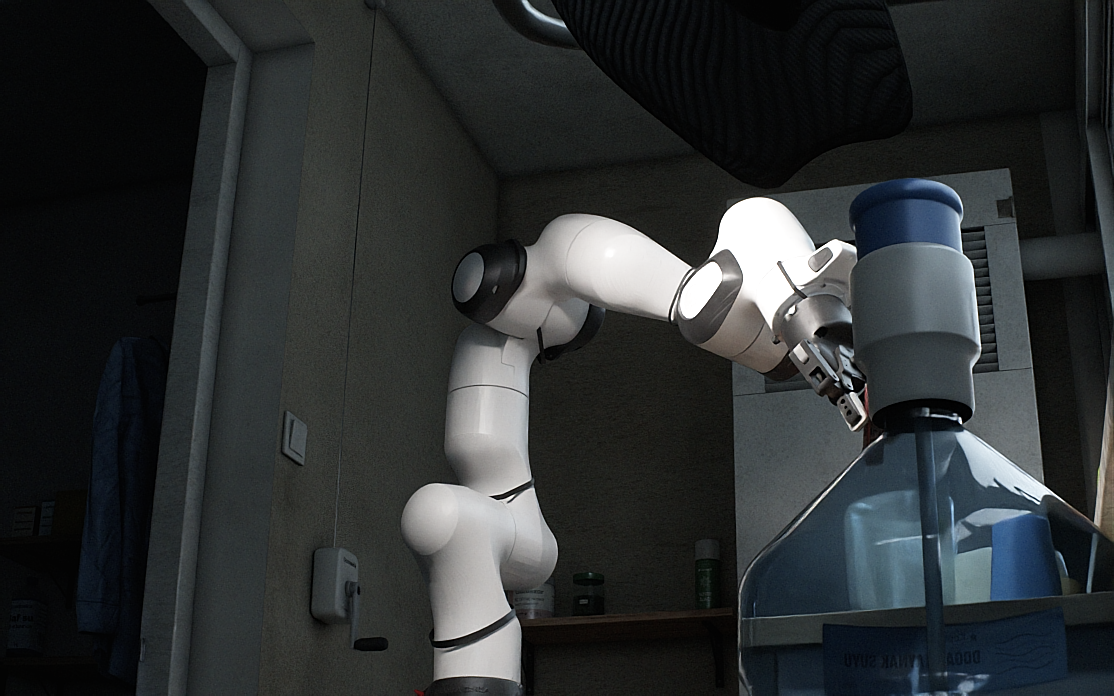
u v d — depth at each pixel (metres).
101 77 4.041
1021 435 3.087
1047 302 3.649
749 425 3.266
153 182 4.584
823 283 1.621
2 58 3.941
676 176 4.068
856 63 0.354
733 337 1.710
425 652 3.375
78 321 4.475
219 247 2.929
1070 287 3.647
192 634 2.690
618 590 3.701
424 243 3.613
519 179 4.205
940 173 3.853
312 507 2.901
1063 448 3.511
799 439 3.223
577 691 3.638
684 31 0.338
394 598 3.239
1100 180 3.195
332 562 2.859
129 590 2.961
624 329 3.949
